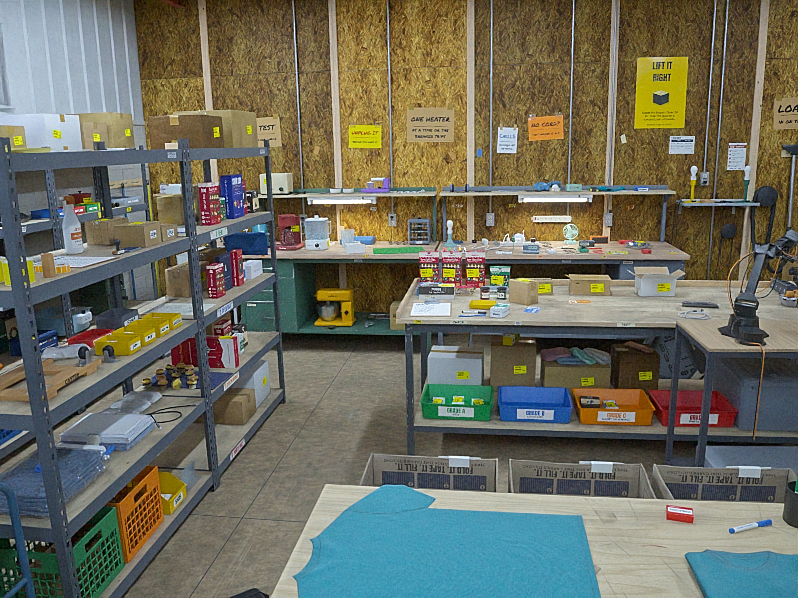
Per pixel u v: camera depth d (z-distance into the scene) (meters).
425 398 3.848
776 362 3.592
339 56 5.782
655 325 3.307
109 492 2.461
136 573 2.651
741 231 5.647
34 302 2.041
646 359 3.918
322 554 1.635
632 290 4.035
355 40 5.733
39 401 2.064
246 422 4.046
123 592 2.552
